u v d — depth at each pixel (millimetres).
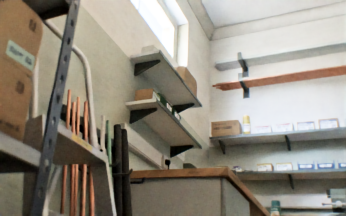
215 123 3571
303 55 3531
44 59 1719
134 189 2021
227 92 3842
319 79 3455
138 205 1972
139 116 2319
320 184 3106
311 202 3049
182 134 2620
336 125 3078
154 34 2865
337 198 2396
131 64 2468
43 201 780
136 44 2571
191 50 3596
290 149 3318
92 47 2084
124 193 1880
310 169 3001
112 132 2153
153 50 2422
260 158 3421
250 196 2148
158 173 1979
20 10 840
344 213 2422
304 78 3455
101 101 2094
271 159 3371
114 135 1987
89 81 1410
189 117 3309
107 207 1177
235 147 3572
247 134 3358
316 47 3404
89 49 2055
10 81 783
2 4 796
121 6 2449
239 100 3745
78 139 1104
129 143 2227
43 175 789
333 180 3073
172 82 2669
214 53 4104
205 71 3911
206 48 4053
